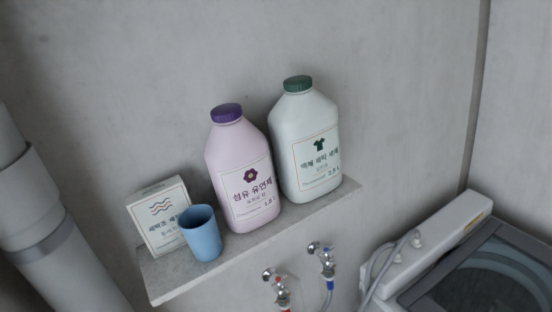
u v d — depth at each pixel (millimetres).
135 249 696
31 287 567
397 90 928
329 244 1044
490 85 1141
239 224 654
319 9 700
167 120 625
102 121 566
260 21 643
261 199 647
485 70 1135
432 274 1021
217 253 619
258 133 605
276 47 683
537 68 962
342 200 716
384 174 1051
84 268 504
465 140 1254
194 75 618
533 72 979
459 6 936
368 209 1080
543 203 1106
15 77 471
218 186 613
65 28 483
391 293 994
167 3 546
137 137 608
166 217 626
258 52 667
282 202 735
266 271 931
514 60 1023
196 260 628
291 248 956
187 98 629
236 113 566
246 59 659
